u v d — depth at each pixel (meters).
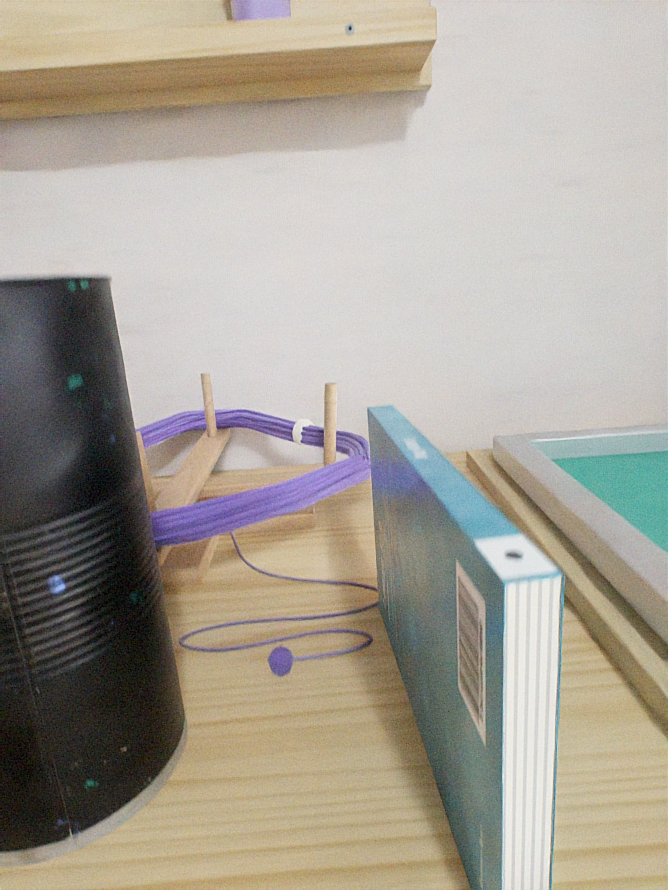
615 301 0.609
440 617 0.189
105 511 0.199
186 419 0.591
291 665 0.291
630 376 0.632
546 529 0.398
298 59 0.475
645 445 0.518
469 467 0.583
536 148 0.566
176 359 0.610
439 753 0.212
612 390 0.636
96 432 0.193
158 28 0.450
